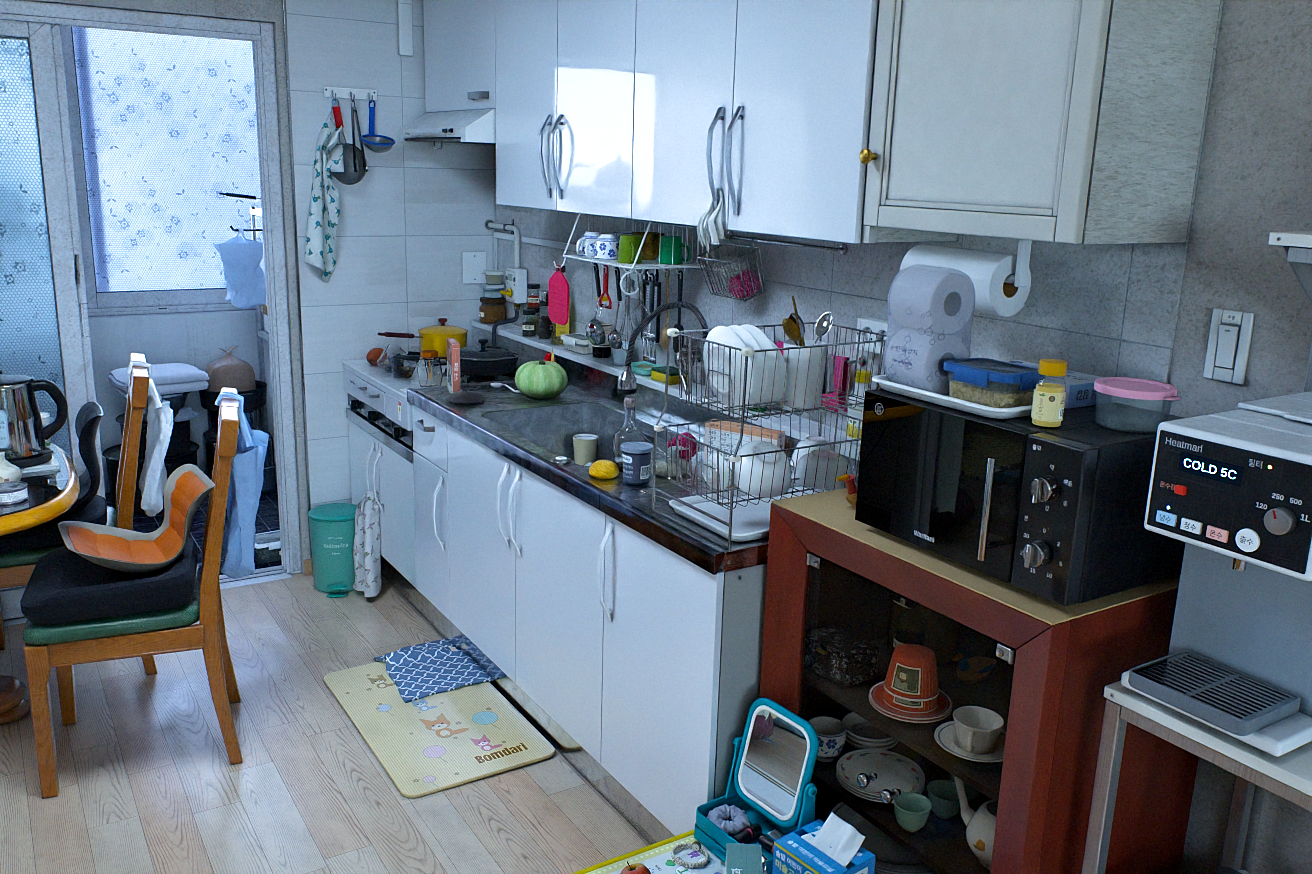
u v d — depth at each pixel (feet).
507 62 11.027
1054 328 6.916
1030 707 5.309
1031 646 5.288
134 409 10.295
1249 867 6.207
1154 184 5.845
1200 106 5.911
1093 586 5.242
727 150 7.859
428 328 13.193
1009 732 5.509
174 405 15.855
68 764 9.300
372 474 12.481
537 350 12.562
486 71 11.475
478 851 8.298
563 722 9.047
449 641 11.852
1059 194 5.669
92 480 10.490
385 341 13.537
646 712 7.830
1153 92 5.672
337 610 12.612
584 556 8.406
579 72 9.803
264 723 10.065
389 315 13.491
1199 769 6.408
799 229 7.455
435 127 11.993
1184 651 5.173
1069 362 6.848
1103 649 5.381
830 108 7.068
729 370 6.883
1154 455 4.853
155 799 8.837
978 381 5.611
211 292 17.030
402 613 12.584
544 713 9.902
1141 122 5.673
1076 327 6.778
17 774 9.129
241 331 17.178
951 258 6.683
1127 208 5.766
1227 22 5.815
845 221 7.059
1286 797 4.500
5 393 9.344
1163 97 5.725
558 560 8.806
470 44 11.749
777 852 6.390
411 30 12.823
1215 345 6.027
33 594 8.660
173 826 8.491
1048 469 5.159
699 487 8.248
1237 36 5.778
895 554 5.964
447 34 12.251
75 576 9.101
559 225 12.489
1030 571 5.312
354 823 8.599
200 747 9.627
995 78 5.960
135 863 8.038
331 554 12.962
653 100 8.826
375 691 10.644
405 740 9.768
